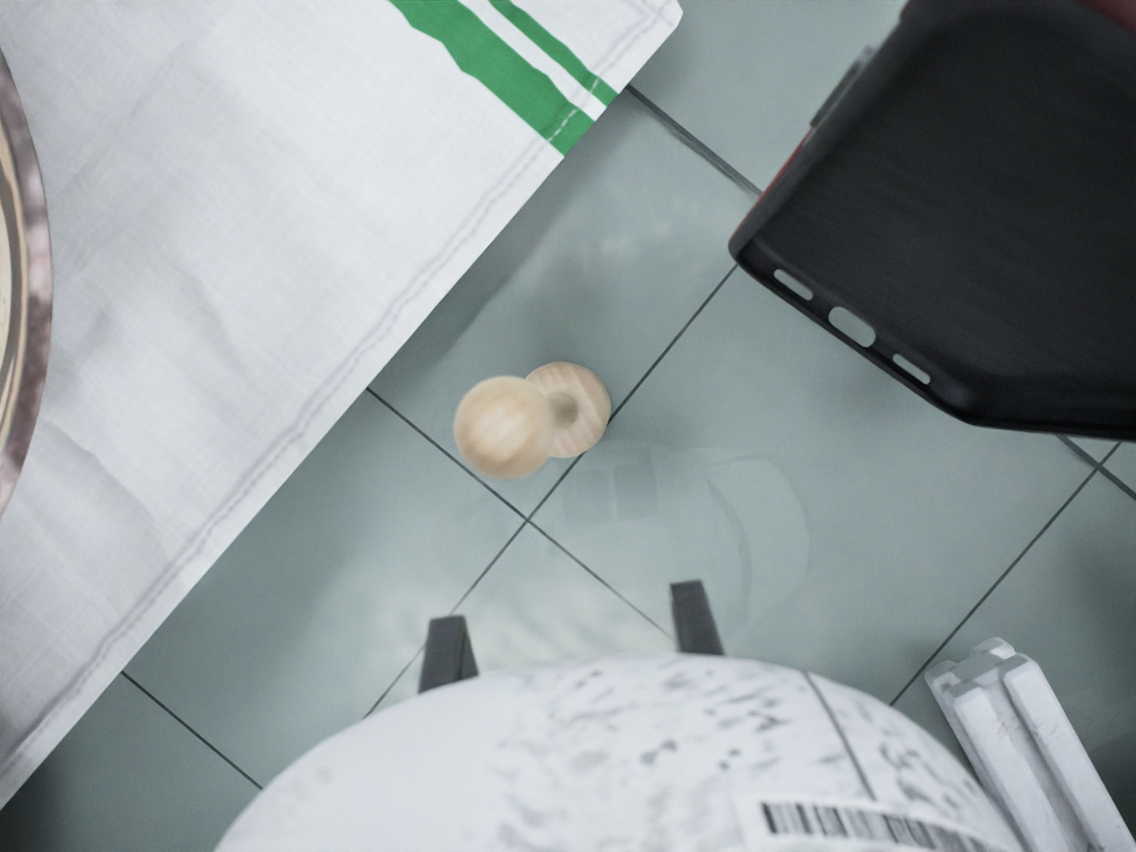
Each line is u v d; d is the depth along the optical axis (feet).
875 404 0.695
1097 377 0.462
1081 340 0.431
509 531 0.716
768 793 0.190
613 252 0.702
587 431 0.589
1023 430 0.544
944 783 0.216
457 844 0.184
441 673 0.309
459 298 0.711
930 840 0.190
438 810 0.194
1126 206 0.300
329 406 0.683
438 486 0.718
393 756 0.216
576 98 0.662
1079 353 0.448
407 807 0.198
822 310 0.654
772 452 0.701
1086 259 0.353
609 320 0.705
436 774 0.204
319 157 0.674
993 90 0.289
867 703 0.238
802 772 0.198
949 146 0.342
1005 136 0.309
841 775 0.201
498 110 0.666
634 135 0.698
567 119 0.663
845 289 0.622
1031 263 0.389
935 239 0.434
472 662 0.342
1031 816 0.598
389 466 0.720
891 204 0.430
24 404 0.489
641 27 0.657
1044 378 0.518
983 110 0.304
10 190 0.499
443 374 0.714
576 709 0.215
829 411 0.698
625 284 0.703
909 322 0.594
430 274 0.673
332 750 0.234
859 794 0.196
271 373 0.684
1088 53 0.203
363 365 0.680
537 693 0.224
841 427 0.698
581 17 0.660
